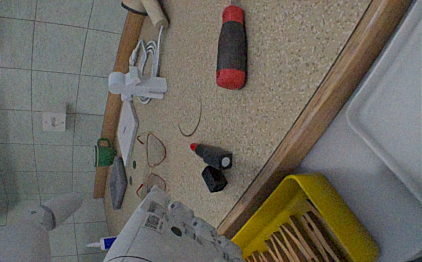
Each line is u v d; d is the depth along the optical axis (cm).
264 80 25.4
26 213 9.3
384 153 17.8
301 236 24.6
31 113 68.6
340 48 18.1
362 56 17.8
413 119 16.9
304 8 21.0
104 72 72.0
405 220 17.1
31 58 58.1
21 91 62.5
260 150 25.6
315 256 22.8
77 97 73.2
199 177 35.6
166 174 45.6
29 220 8.9
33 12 50.7
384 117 19.1
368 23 16.0
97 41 64.5
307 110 20.9
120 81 41.7
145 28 63.1
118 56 69.2
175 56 44.6
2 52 52.7
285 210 27.9
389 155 18.1
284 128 23.0
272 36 24.5
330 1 18.6
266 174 24.7
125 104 70.4
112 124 84.6
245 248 33.2
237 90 29.1
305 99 21.1
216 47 33.2
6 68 55.9
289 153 23.2
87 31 61.3
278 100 23.7
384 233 18.5
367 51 17.7
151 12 47.8
